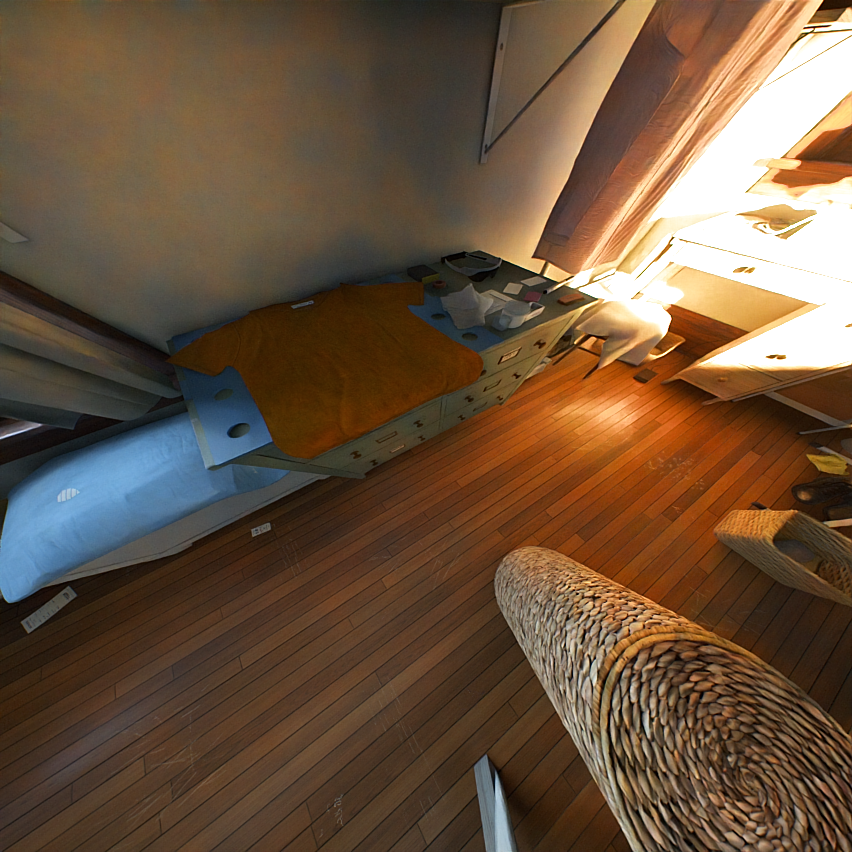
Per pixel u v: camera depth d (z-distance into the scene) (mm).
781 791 287
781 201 934
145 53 275
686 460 1102
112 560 694
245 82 321
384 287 615
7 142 278
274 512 1014
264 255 500
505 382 876
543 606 551
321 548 932
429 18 351
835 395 1007
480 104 466
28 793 622
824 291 770
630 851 556
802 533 906
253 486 619
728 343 1287
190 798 612
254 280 531
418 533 954
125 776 634
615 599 481
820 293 778
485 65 423
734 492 1015
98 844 578
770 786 289
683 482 1044
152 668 751
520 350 640
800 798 284
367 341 487
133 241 392
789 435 1163
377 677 727
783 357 916
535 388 1375
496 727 666
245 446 359
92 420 607
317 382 425
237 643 779
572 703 377
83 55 260
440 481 1074
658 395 1324
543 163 638
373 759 640
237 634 792
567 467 1097
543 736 655
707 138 500
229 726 679
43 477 570
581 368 1458
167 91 300
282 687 720
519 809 591
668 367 1445
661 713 323
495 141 506
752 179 950
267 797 610
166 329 526
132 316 476
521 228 798
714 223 940
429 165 510
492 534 945
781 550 822
